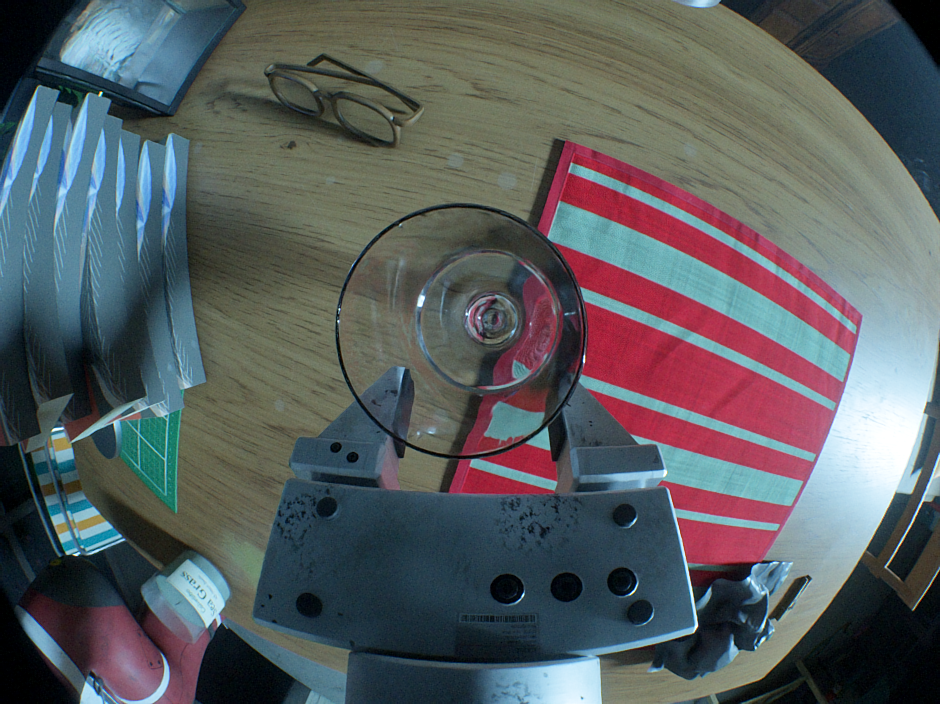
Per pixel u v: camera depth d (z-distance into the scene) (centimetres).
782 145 19.1
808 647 119.8
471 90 20.2
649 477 9.5
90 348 12.5
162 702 13.3
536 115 20.3
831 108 17.5
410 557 7.3
